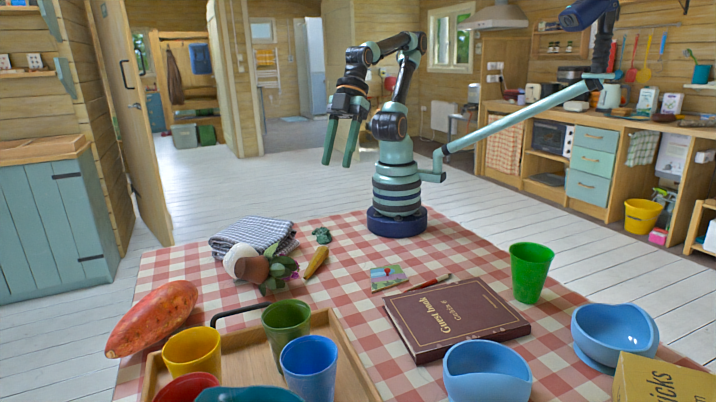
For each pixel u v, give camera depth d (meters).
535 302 0.773
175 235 2.926
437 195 3.573
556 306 0.760
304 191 3.798
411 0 5.482
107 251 2.311
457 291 0.783
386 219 1.076
